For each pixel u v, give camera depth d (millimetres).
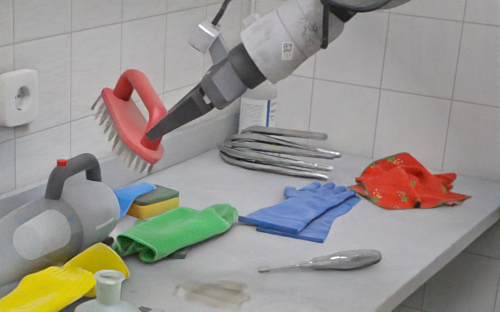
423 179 2037
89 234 1632
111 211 1680
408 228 1871
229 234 1809
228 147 2190
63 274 1532
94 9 1869
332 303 1556
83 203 1630
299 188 2061
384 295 1590
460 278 2273
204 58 2224
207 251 1731
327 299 1568
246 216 1853
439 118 2191
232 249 1744
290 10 1294
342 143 2322
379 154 2284
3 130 1743
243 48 1325
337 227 1862
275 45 1298
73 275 1530
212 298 1555
